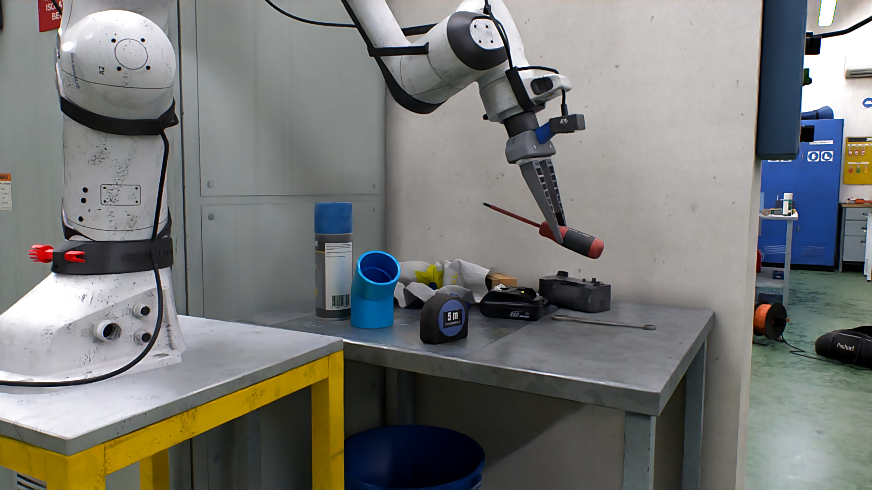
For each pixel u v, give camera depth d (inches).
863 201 321.27
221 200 42.74
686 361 34.04
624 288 49.16
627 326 39.81
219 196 42.57
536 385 30.12
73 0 27.86
